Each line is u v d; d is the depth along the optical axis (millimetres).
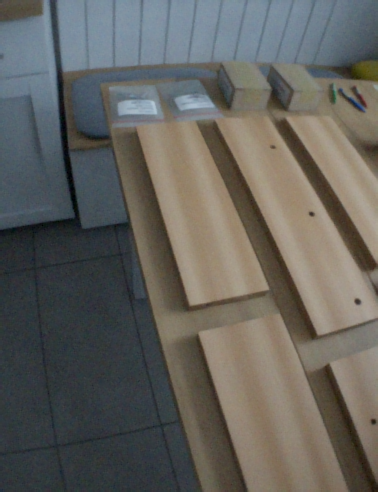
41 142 1010
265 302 467
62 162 1094
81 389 1086
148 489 949
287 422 371
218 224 506
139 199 535
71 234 1388
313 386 412
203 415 383
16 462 937
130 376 1128
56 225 1403
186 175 549
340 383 401
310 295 461
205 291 448
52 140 1016
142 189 546
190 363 414
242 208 548
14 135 970
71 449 983
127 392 1099
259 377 396
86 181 1152
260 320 435
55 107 952
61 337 1168
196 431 373
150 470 979
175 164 560
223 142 616
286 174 577
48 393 1065
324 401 403
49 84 868
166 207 512
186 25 1194
